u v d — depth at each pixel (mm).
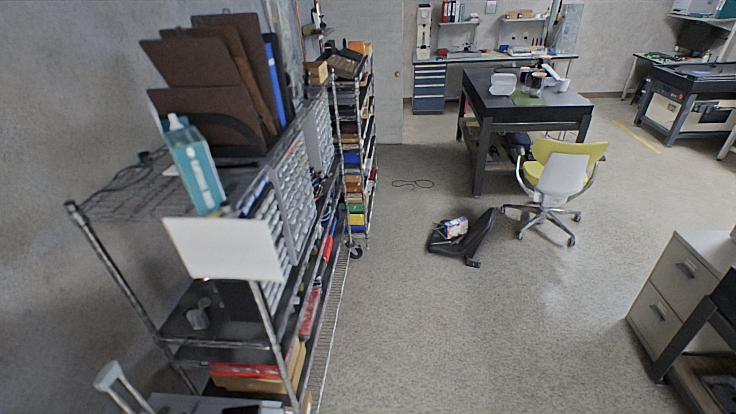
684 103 4034
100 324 1193
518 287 2576
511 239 3034
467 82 4034
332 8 4001
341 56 2478
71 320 1088
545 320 2324
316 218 1760
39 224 990
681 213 3203
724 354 1867
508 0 5351
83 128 1123
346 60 2428
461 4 5248
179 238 897
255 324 1233
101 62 1188
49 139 1016
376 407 1918
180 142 783
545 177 2695
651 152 4238
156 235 1459
